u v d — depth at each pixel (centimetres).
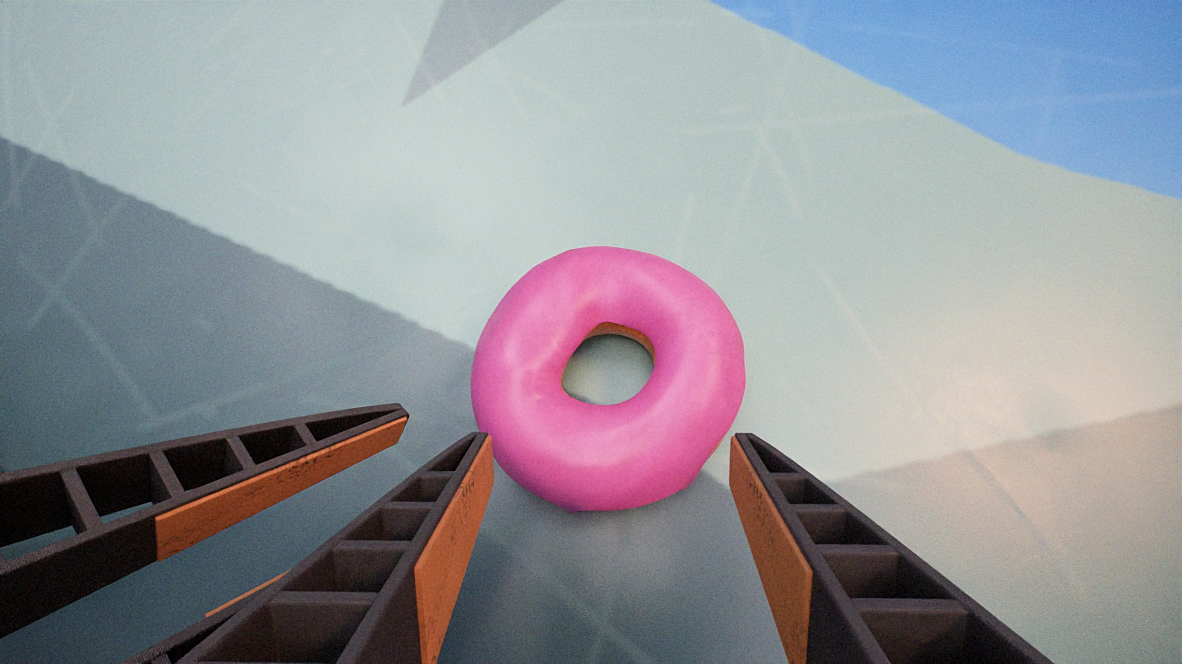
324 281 29.6
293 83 33.2
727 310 24.7
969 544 24.4
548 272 25.1
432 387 27.7
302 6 34.8
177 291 30.0
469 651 24.4
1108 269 27.3
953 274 27.7
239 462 15.7
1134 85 30.0
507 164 30.9
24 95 34.2
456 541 12.9
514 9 33.8
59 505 14.6
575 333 24.5
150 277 30.3
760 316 27.7
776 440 26.1
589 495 22.8
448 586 12.3
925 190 29.0
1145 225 27.8
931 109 30.3
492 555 25.4
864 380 26.6
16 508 14.0
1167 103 29.6
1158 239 27.6
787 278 28.2
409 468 26.7
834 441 25.9
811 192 29.4
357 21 34.2
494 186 30.6
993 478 25.1
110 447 27.8
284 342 28.8
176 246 30.7
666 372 23.6
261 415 27.8
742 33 32.3
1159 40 30.6
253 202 31.2
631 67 32.2
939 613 9.0
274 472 16.0
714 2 33.1
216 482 15.1
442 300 28.9
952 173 29.2
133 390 28.6
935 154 29.5
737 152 30.3
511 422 23.3
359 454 18.5
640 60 32.2
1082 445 25.2
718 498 25.5
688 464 23.0
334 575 11.0
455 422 27.2
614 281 24.9
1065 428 25.5
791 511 12.1
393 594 9.5
